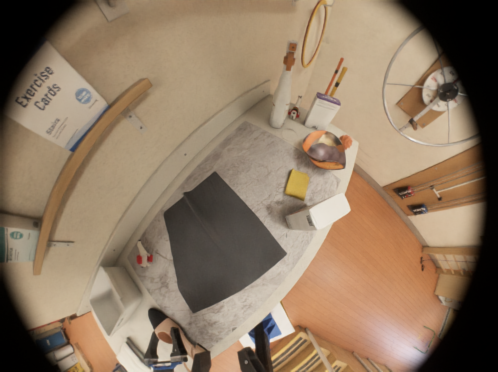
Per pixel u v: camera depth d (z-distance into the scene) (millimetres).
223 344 193
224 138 394
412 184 550
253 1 104
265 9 133
